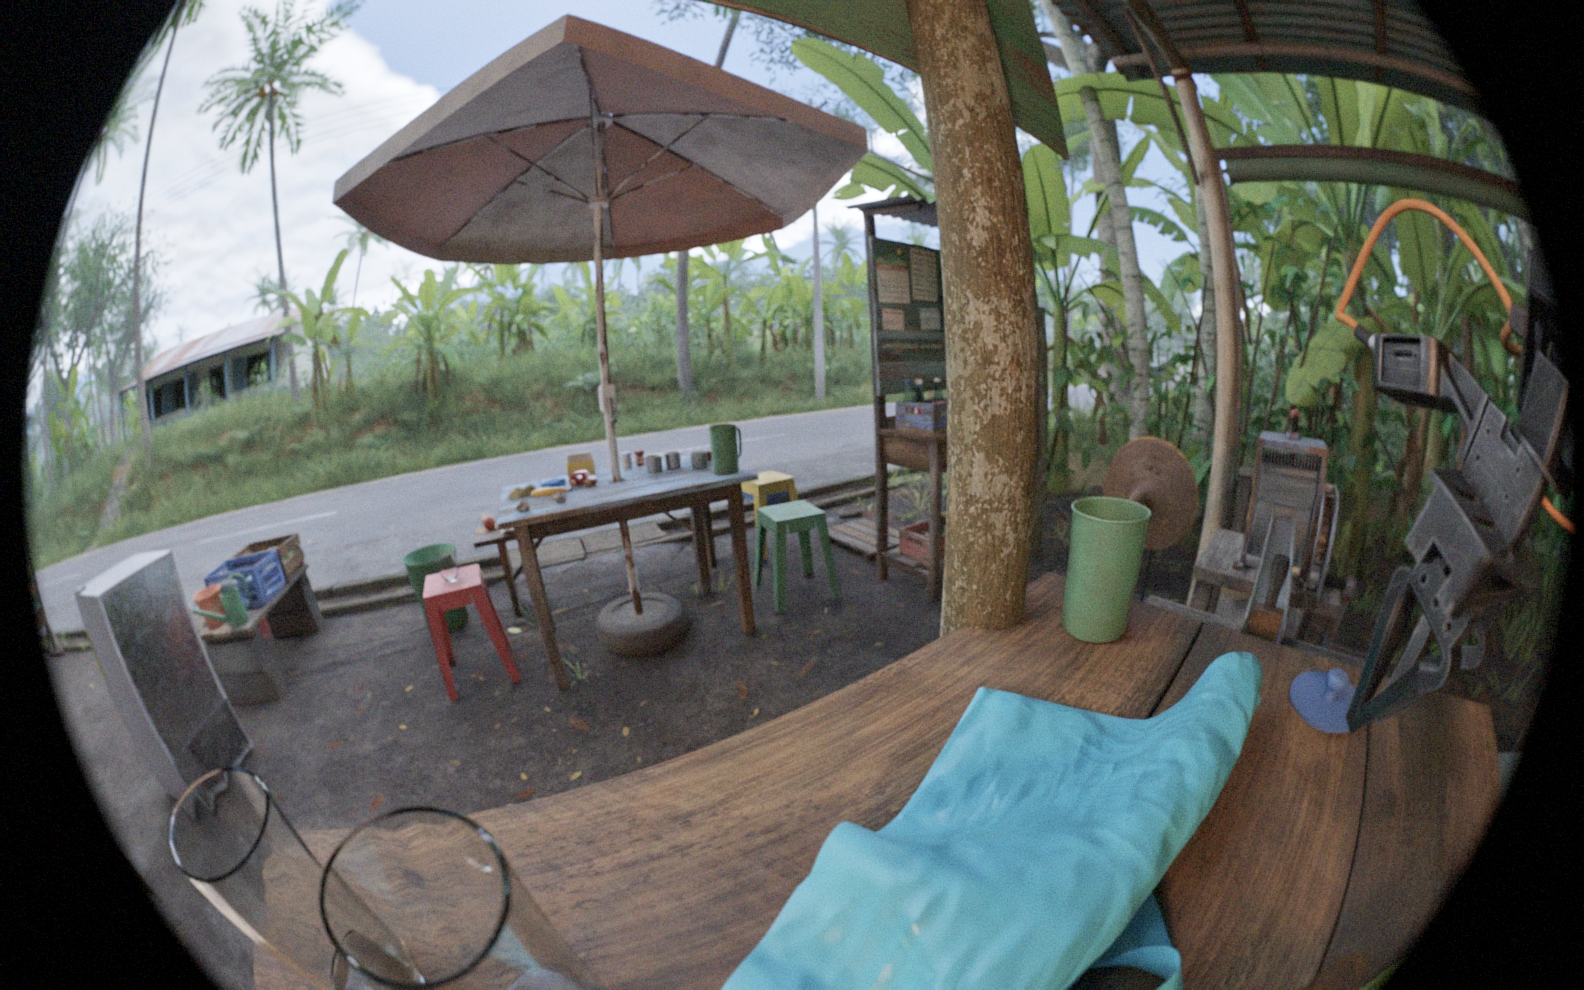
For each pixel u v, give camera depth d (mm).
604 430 8883
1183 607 481
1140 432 2360
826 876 150
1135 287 2182
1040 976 82
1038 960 87
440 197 1430
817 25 287
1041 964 86
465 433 8270
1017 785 213
